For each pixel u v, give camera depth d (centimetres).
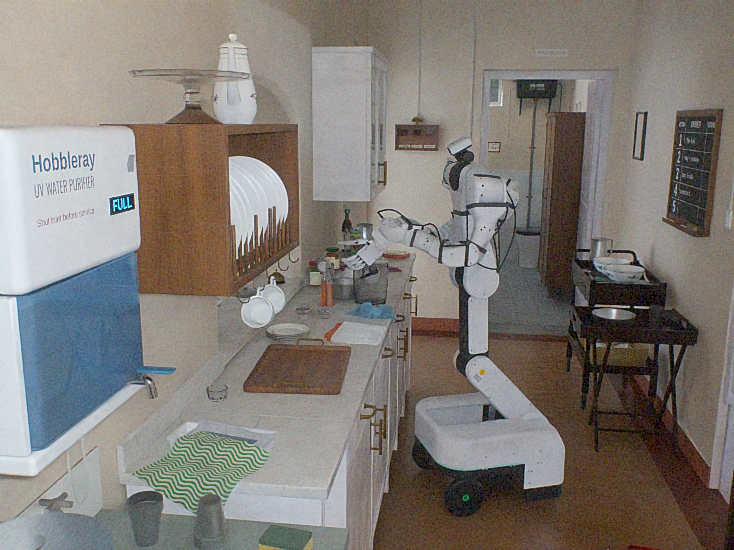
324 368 239.5
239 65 194.8
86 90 149.0
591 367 429.4
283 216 206.3
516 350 551.8
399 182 581.3
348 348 257.0
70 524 89.9
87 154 107.2
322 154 371.5
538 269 777.3
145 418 182.8
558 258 703.2
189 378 211.0
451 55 555.4
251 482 165.2
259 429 185.3
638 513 323.4
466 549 295.1
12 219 91.2
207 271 158.0
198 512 146.0
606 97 563.0
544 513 322.7
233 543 148.4
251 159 203.5
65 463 146.3
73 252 104.3
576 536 305.1
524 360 528.9
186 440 178.2
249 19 257.5
